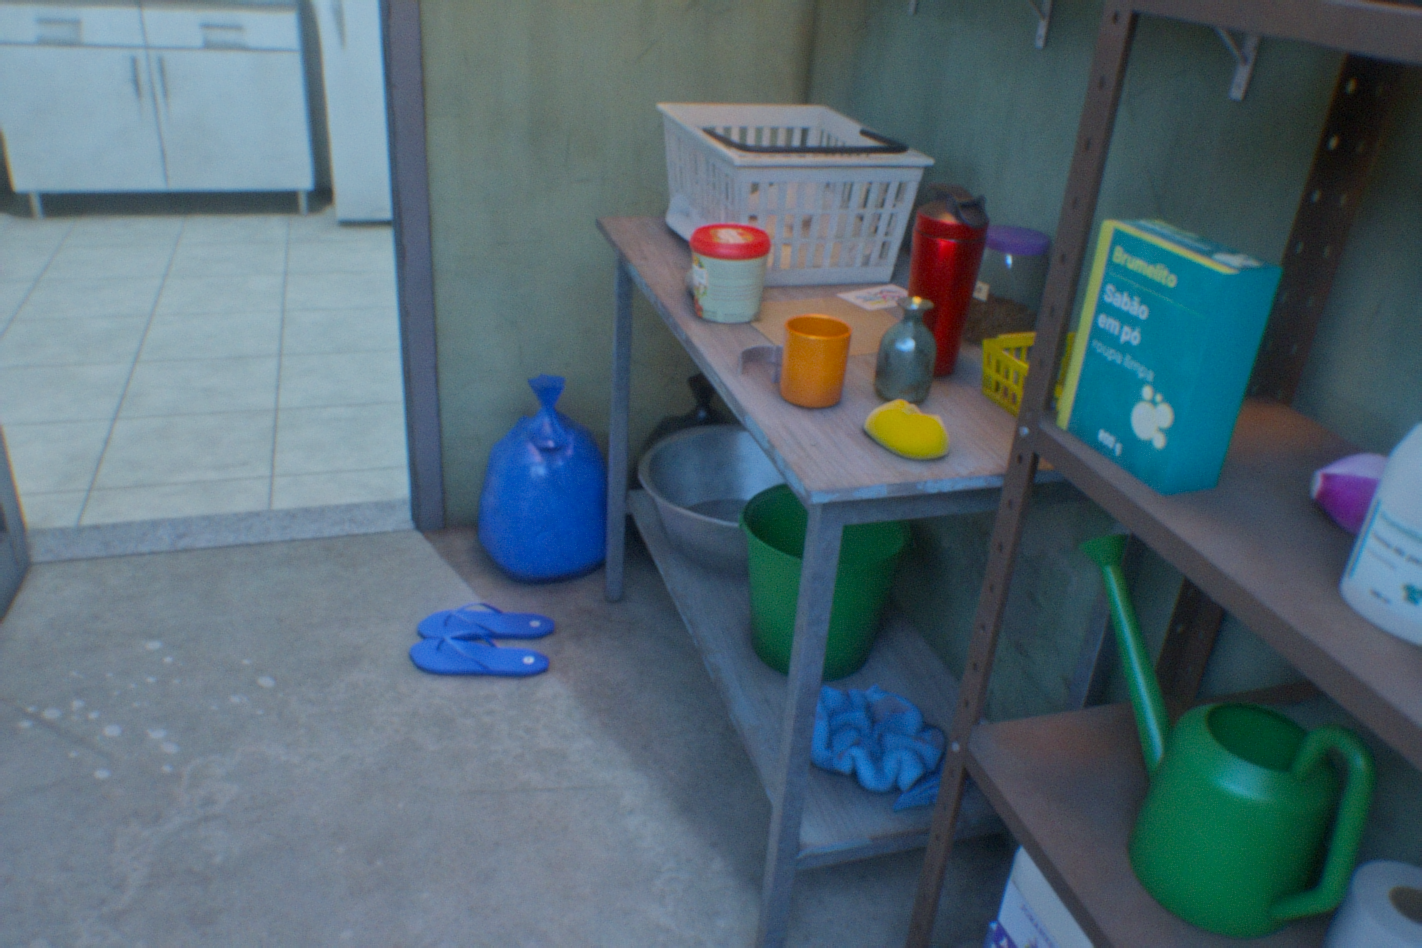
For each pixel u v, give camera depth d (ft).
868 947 5.377
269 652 7.078
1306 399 3.882
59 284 12.686
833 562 4.119
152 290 12.702
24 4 13.558
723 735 6.654
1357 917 3.219
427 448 8.171
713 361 4.791
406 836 5.810
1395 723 2.413
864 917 5.533
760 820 6.066
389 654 7.136
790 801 4.636
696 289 5.226
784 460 4.015
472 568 8.071
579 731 6.606
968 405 4.544
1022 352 4.651
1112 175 4.764
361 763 6.259
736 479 7.465
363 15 14.102
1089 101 3.215
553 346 8.123
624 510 7.481
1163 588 4.664
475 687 6.901
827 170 5.471
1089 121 3.222
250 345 11.464
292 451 9.483
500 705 6.767
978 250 4.527
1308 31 2.485
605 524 7.935
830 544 4.076
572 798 6.123
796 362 4.343
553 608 7.695
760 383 4.611
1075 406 3.510
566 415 8.019
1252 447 3.550
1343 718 3.840
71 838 5.661
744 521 5.675
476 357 7.996
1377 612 2.663
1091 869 3.704
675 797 6.178
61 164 14.451
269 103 14.810
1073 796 4.003
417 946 5.224
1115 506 3.259
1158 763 3.847
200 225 15.007
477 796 6.092
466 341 7.921
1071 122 5.001
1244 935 3.476
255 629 7.278
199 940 5.179
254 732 6.426
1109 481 3.277
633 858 5.775
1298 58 3.800
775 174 5.407
